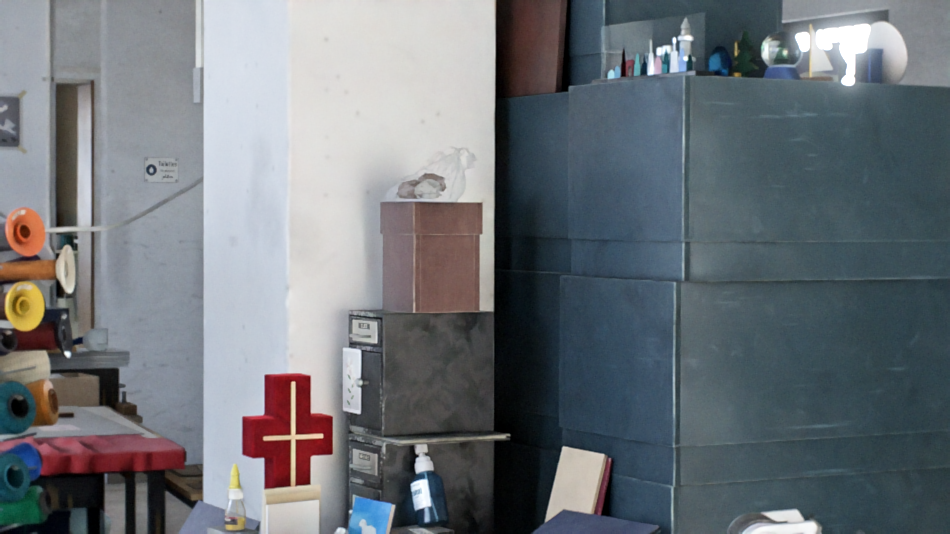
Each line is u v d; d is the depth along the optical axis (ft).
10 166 23.494
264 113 10.669
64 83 37.339
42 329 10.749
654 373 9.416
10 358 11.105
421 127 10.771
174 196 12.890
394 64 10.686
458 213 10.208
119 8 37.266
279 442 10.013
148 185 37.616
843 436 9.761
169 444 17.729
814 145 9.569
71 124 43.656
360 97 10.596
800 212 9.539
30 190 23.613
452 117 10.859
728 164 9.337
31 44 23.577
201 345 38.193
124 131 37.369
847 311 9.754
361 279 10.625
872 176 9.738
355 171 10.593
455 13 10.852
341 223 10.562
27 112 23.574
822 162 9.594
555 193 10.644
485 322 10.328
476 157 10.935
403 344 10.108
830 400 9.717
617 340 9.687
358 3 10.577
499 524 11.176
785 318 9.576
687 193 9.233
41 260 10.789
